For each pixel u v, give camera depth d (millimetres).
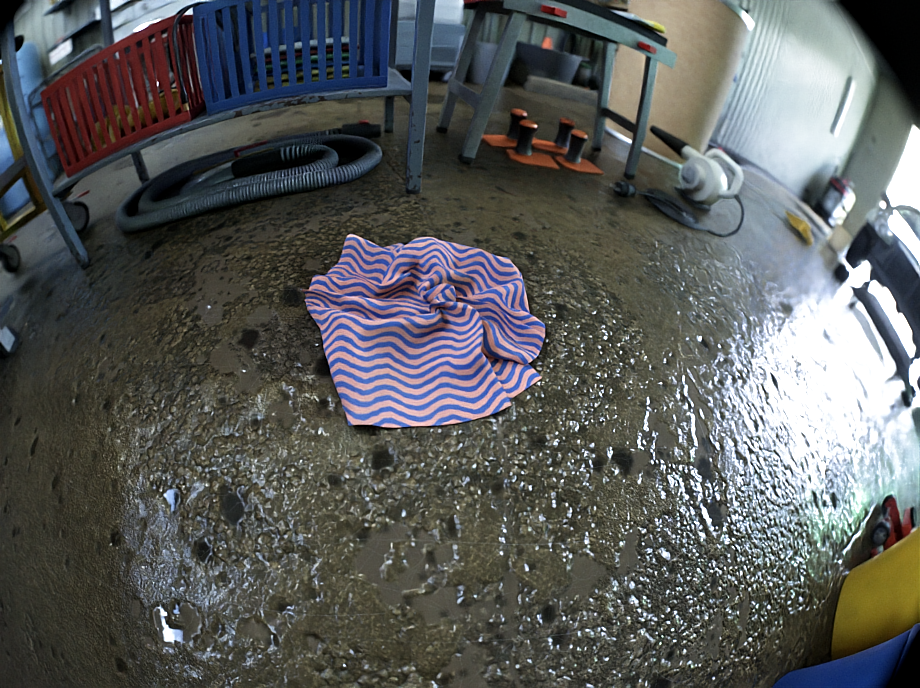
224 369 377
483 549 295
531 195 664
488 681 223
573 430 369
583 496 327
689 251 643
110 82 348
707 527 304
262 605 245
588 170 802
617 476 340
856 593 154
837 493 314
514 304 436
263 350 397
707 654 215
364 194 611
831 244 1599
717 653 212
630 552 293
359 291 436
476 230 563
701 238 701
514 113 775
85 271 476
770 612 226
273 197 602
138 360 372
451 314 416
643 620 251
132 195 589
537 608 264
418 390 380
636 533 305
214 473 308
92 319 405
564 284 504
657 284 541
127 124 331
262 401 360
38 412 299
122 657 170
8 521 192
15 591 142
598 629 249
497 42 1575
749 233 852
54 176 965
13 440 261
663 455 357
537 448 355
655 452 359
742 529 299
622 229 639
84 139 297
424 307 440
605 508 320
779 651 186
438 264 416
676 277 567
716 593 257
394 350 396
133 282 457
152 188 601
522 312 420
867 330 774
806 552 264
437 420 362
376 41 530
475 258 447
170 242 518
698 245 675
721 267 635
